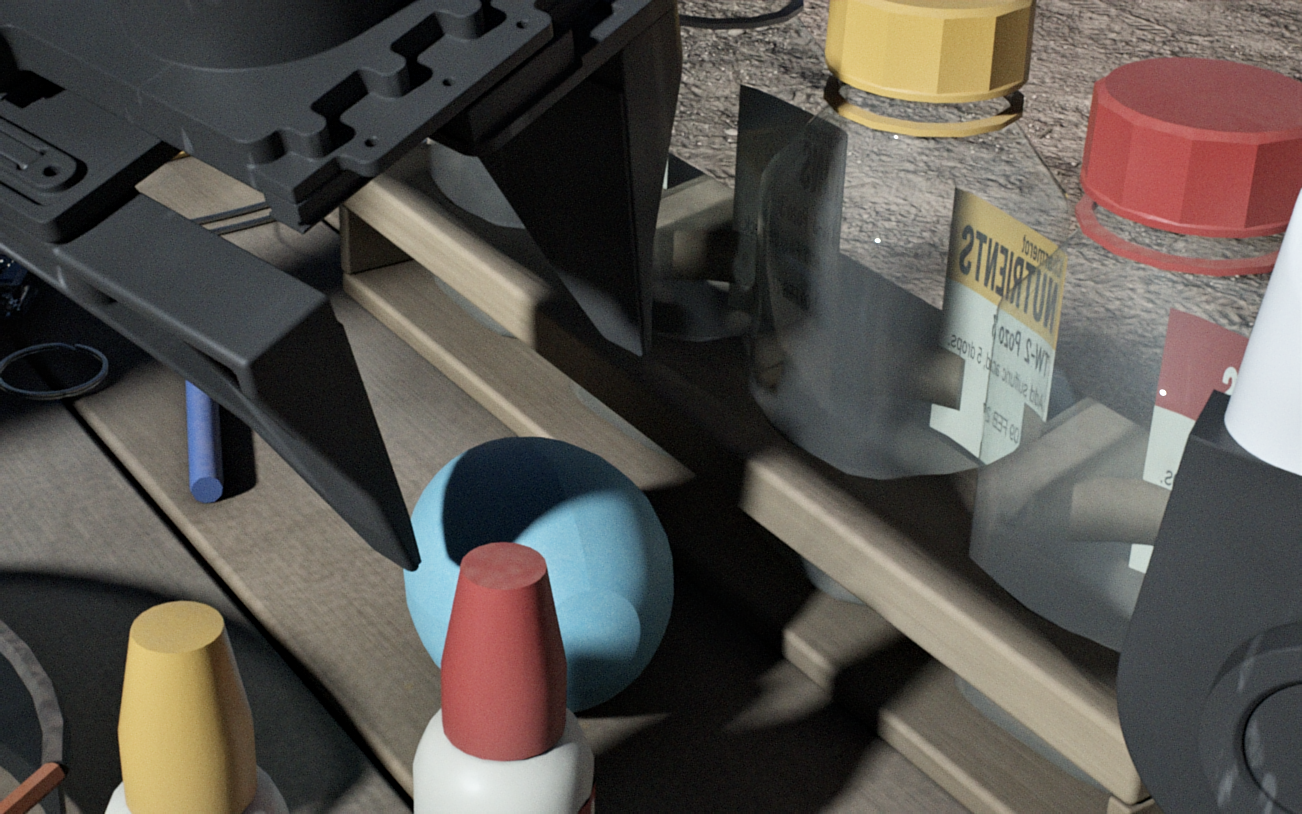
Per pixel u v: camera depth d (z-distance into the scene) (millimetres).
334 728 472
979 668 436
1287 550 284
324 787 454
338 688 485
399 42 379
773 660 500
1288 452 278
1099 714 410
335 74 373
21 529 541
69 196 384
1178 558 292
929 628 448
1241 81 415
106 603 513
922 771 463
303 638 502
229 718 347
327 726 473
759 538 532
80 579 522
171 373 617
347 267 659
